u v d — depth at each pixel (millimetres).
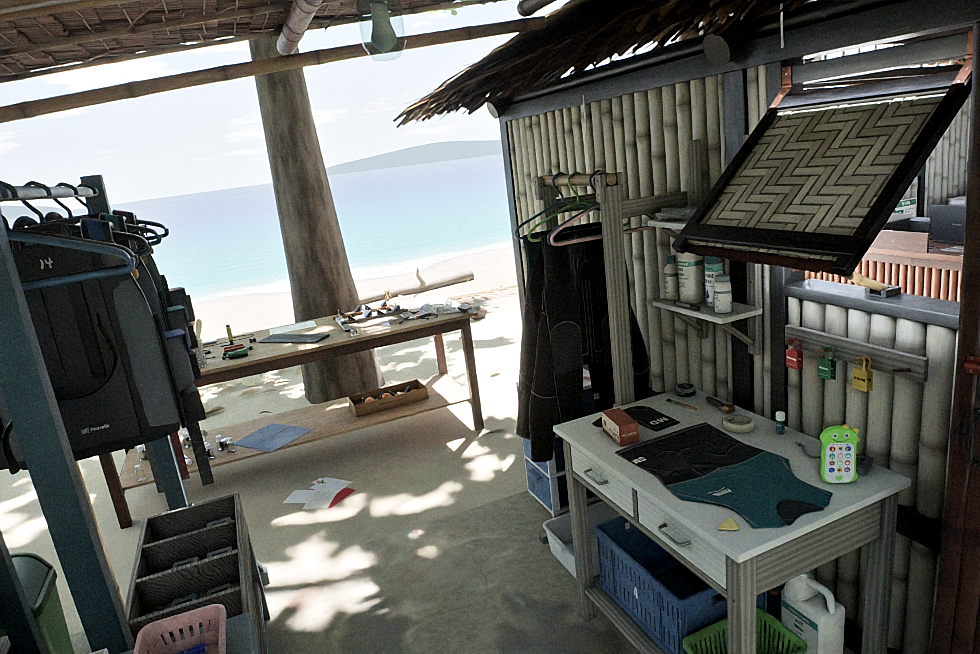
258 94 4752
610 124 2757
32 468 1253
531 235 2524
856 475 1700
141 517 3671
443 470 3825
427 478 3751
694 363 2554
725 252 1674
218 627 1325
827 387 1971
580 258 2483
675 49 2284
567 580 2715
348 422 4135
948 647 1503
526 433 2768
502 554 2948
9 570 1949
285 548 3200
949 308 1607
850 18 1635
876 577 1778
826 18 1723
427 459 3992
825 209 1478
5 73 2245
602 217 2265
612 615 2266
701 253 1747
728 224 1716
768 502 1664
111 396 1659
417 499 3528
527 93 3376
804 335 1965
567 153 3121
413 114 3888
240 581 2000
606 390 2785
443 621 2557
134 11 1896
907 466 1766
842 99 1645
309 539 3257
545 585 2700
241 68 2483
